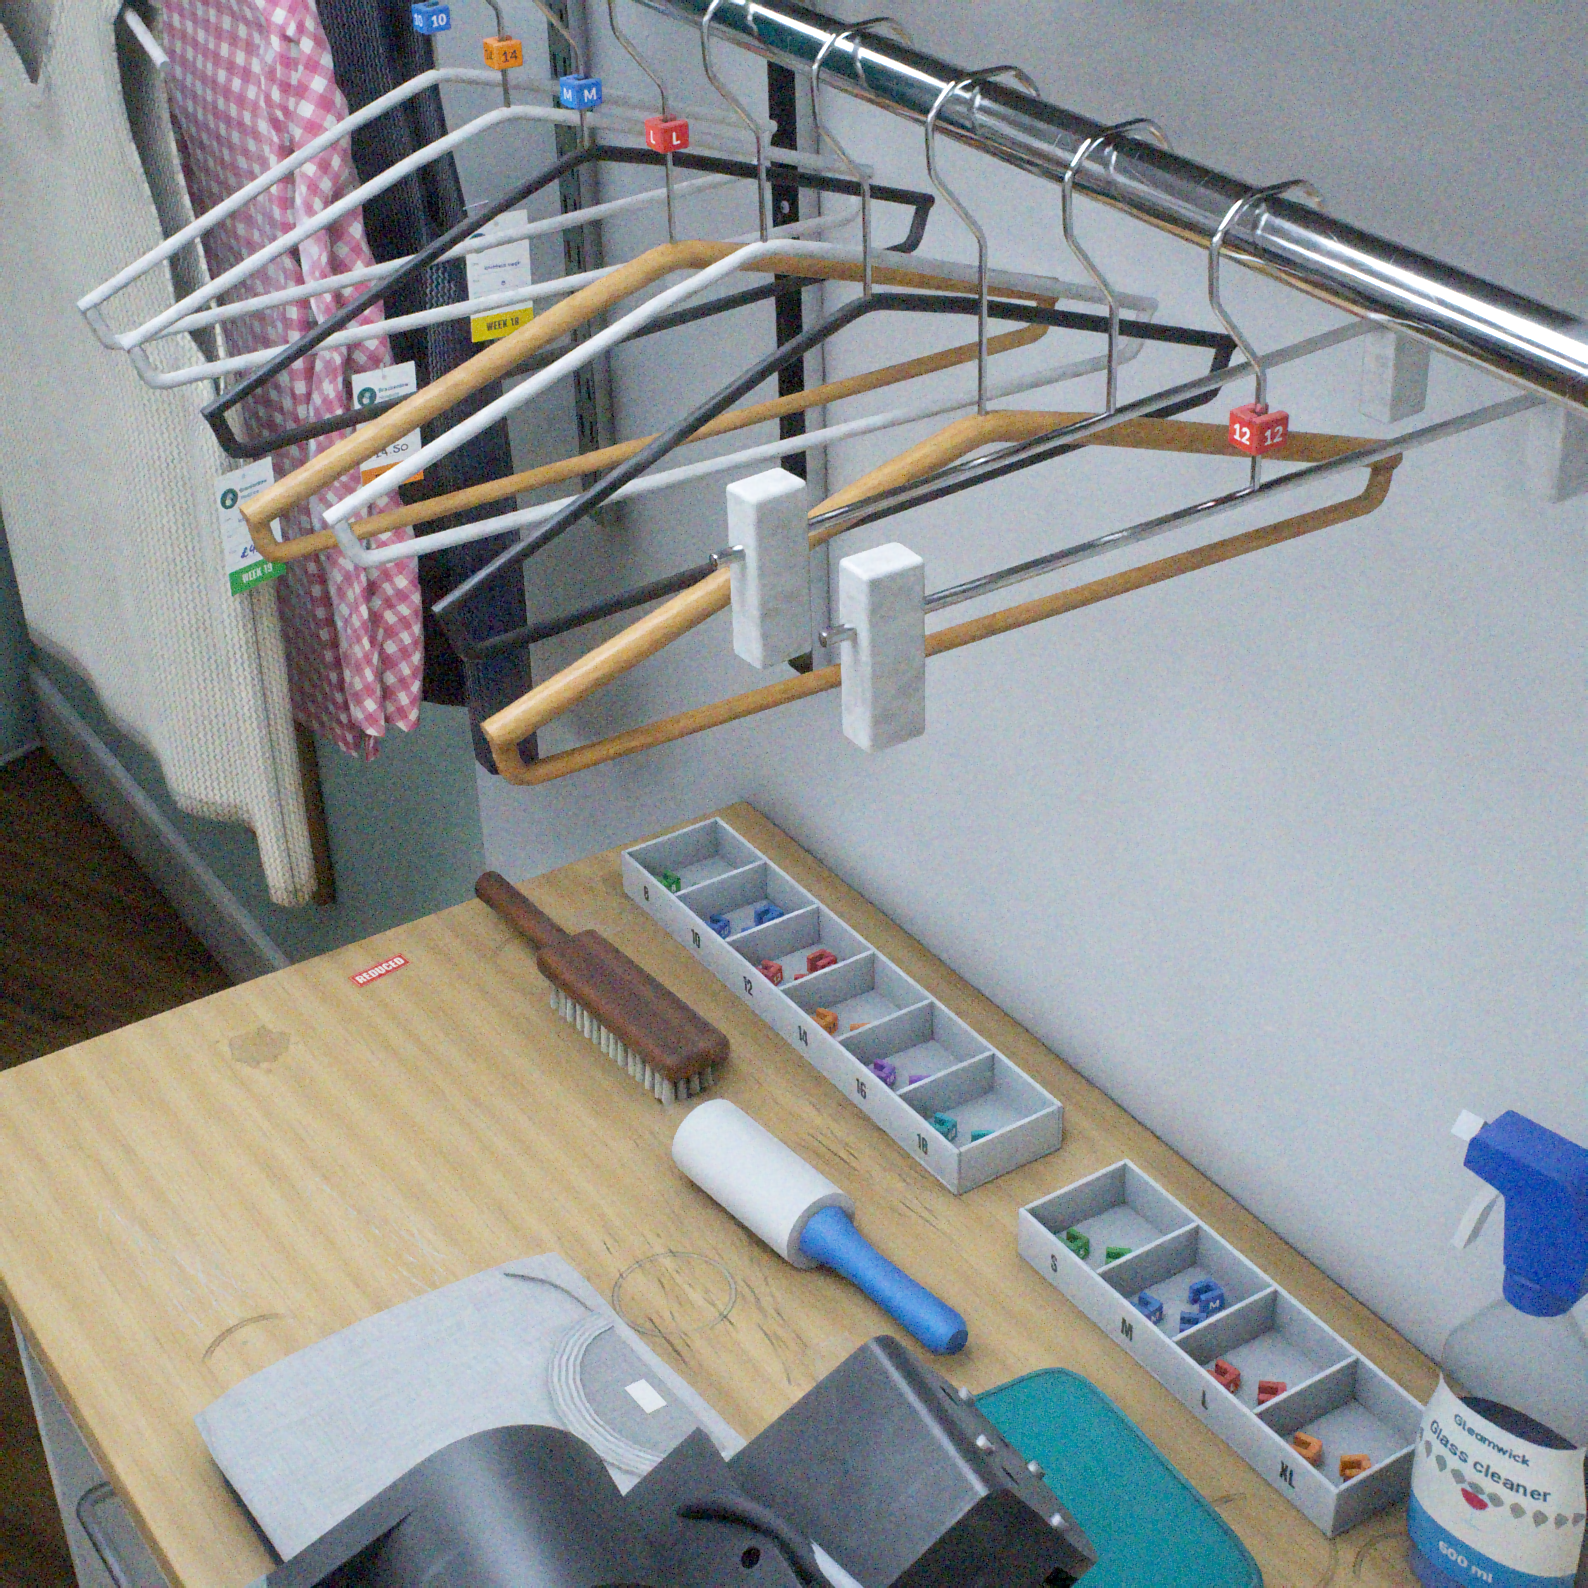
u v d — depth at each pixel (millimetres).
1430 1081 1325
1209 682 1378
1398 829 1286
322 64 1427
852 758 1729
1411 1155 1357
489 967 1716
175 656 1671
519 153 1866
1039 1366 1398
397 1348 1360
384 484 1059
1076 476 1421
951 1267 1465
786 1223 1444
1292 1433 1348
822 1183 1458
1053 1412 1330
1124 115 1293
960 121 936
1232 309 1270
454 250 1363
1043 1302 1439
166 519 1613
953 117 939
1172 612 1386
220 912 3121
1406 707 1253
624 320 1083
